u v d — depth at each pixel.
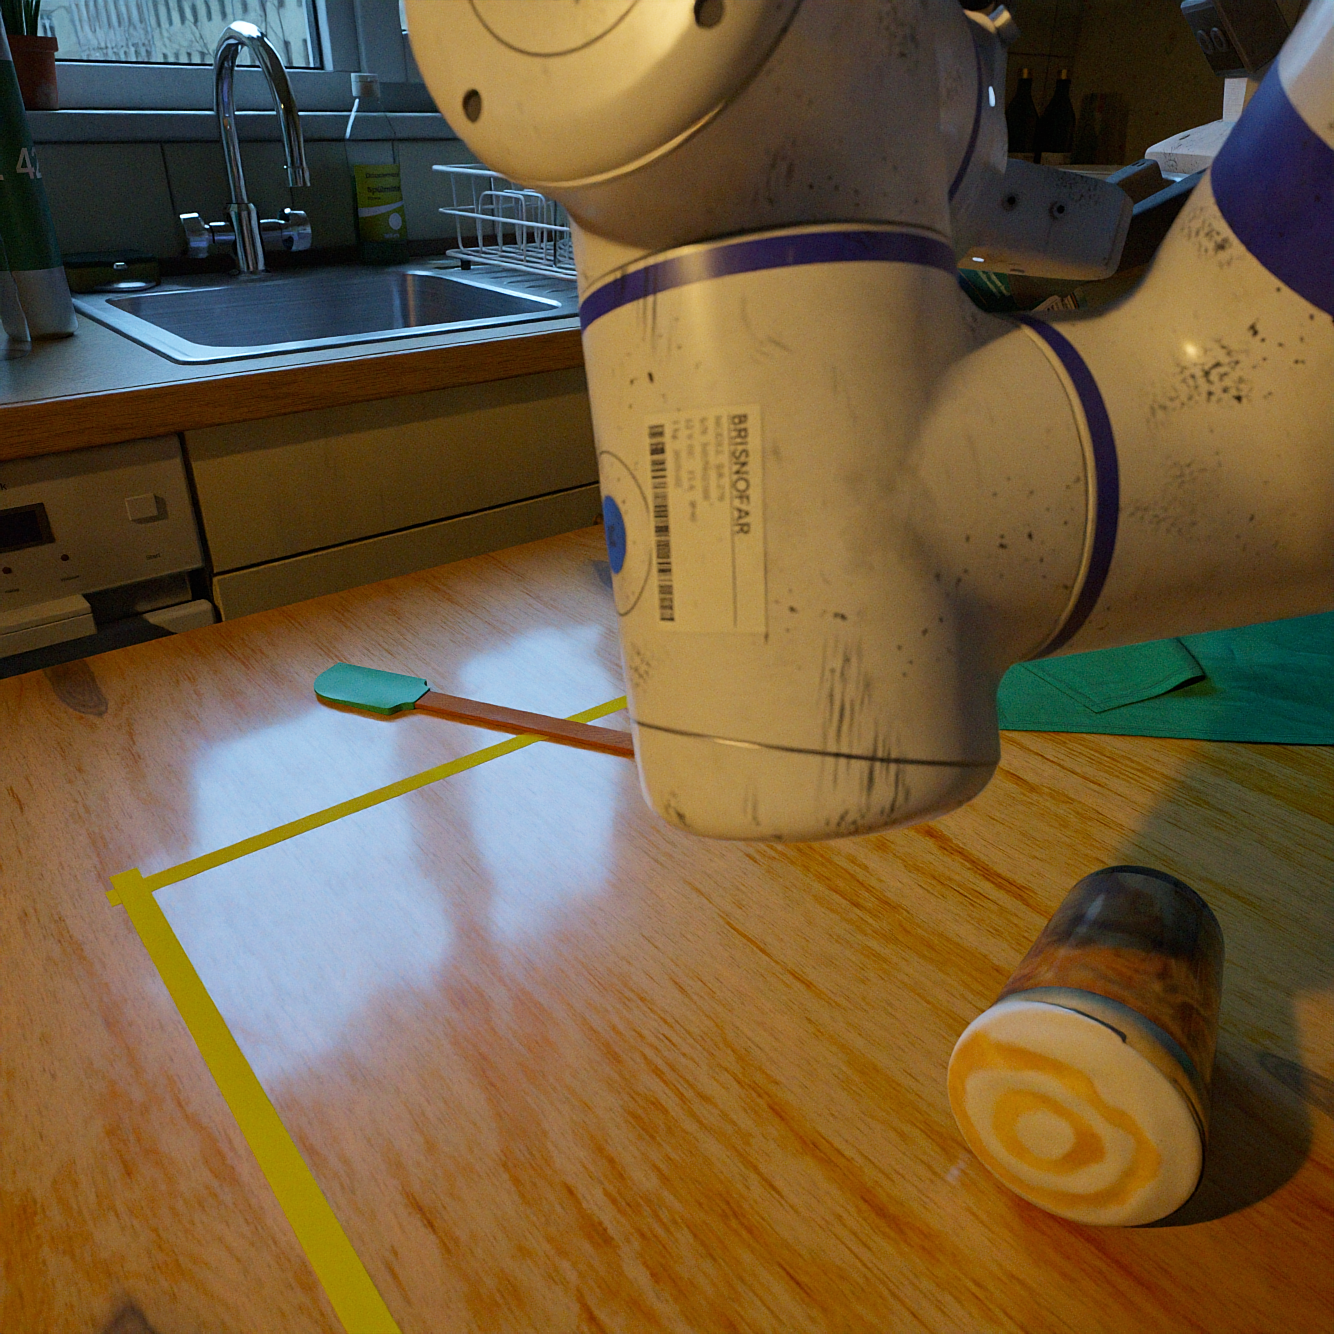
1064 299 0.550
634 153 0.213
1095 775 0.638
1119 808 0.608
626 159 0.214
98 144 1.215
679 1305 0.353
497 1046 0.449
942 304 0.253
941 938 0.511
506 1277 0.361
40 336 0.944
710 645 0.249
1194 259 0.264
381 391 0.921
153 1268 0.362
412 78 1.493
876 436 0.240
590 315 0.265
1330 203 0.228
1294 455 0.263
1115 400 0.263
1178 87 2.170
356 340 0.950
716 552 0.245
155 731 0.669
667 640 0.258
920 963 0.496
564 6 0.210
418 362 0.934
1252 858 0.569
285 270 1.343
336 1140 0.407
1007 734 0.679
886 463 0.242
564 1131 0.412
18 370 0.845
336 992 0.475
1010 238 0.391
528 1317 0.349
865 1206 0.386
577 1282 0.359
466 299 1.293
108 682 0.724
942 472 0.247
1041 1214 0.384
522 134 0.219
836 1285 0.360
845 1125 0.416
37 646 0.805
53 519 0.804
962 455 0.248
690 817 0.263
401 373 0.927
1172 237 0.278
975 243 0.395
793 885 0.544
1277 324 0.247
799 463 0.238
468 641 0.786
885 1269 0.365
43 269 0.926
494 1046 0.449
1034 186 0.386
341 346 0.940
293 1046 0.448
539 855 0.563
